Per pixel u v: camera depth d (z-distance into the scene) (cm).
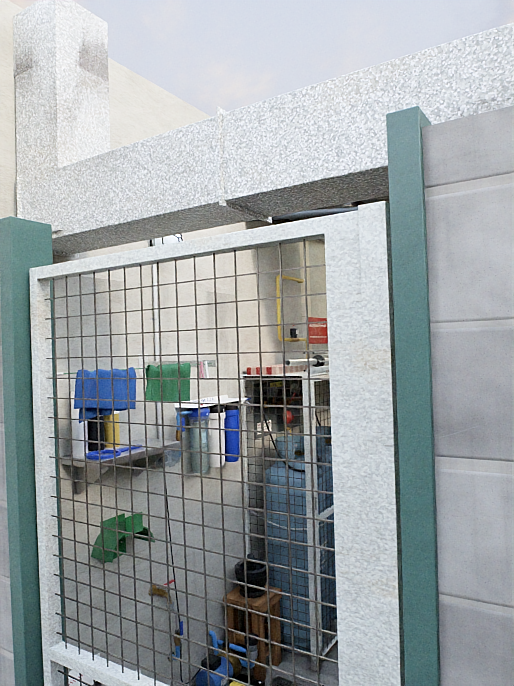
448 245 76.6
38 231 138.0
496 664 73.3
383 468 83.7
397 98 117.5
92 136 193.0
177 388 203.3
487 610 74.0
